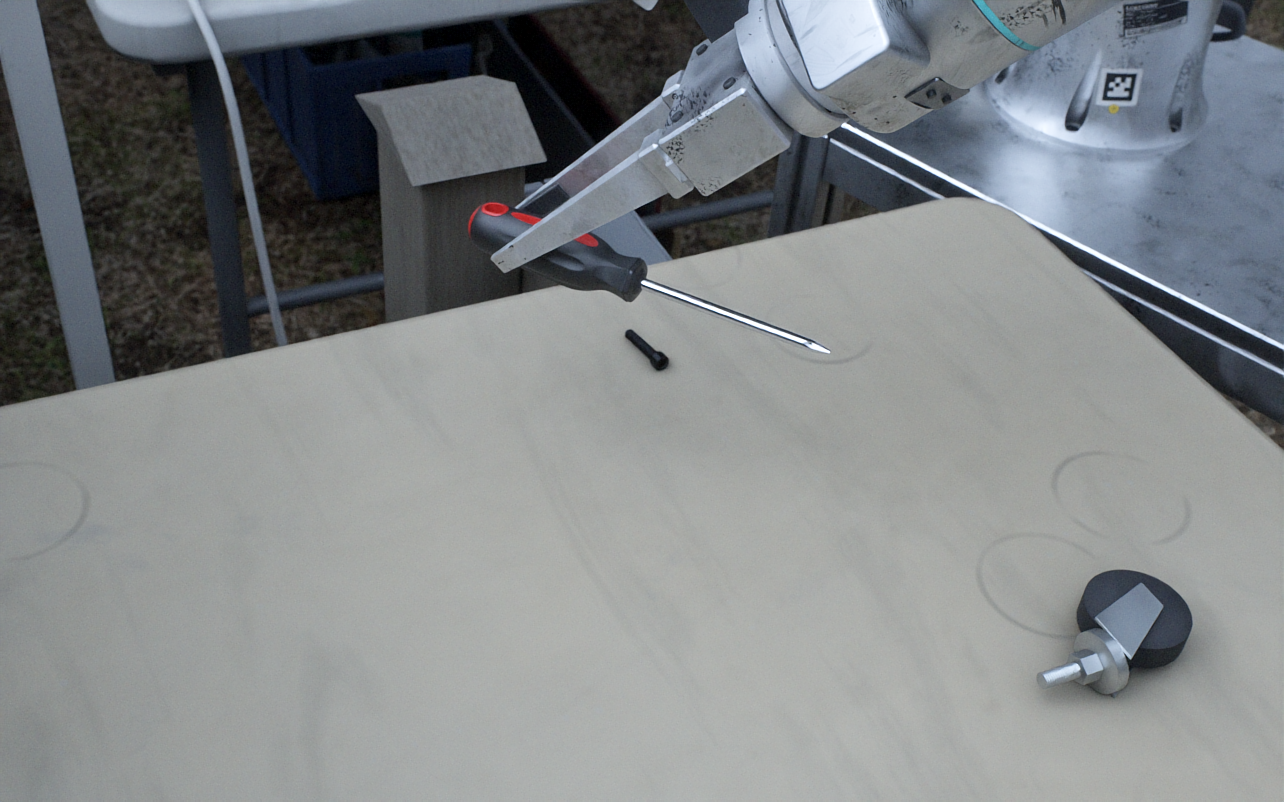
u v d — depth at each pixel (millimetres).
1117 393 922
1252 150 1147
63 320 1111
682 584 784
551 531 805
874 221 1037
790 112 673
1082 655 742
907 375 920
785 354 927
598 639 754
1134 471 872
